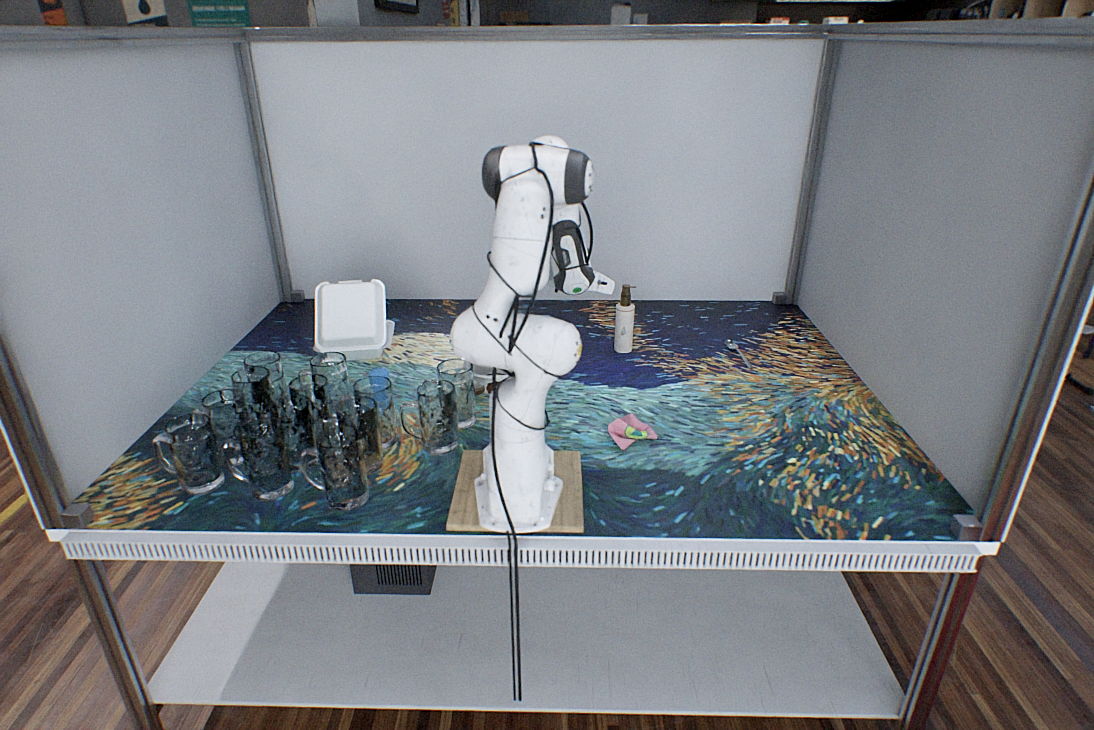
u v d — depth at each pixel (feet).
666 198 7.629
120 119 5.173
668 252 7.897
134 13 23.142
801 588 6.412
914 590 7.405
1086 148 3.591
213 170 6.566
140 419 5.448
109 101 5.045
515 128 7.349
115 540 4.349
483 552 4.293
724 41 6.926
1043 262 3.908
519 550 4.277
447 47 7.021
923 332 5.201
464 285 8.140
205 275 6.433
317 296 6.657
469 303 8.092
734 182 7.532
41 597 7.381
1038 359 3.758
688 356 6.740
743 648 5.792
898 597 7.315
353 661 5.695
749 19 35.684
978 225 4.522
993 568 7.699
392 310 7.902
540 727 5.972
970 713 6.065
